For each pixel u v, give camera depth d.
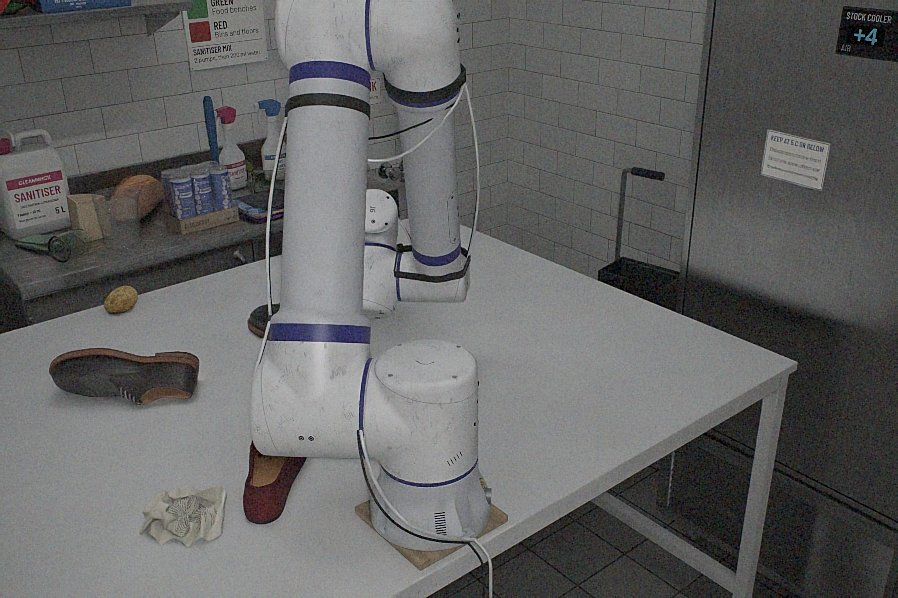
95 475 1.591
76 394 1.849
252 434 1.337
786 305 2.054
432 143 1.533
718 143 2.075
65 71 2.617
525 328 2.087
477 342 2.028
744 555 2.139
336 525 1.455
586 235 3.637
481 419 1.736
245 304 2.235
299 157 1.368
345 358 1.339
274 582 1.338
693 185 2.165
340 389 1.321
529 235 3.914
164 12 2.418
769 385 1.870
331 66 1.369
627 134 3.318
